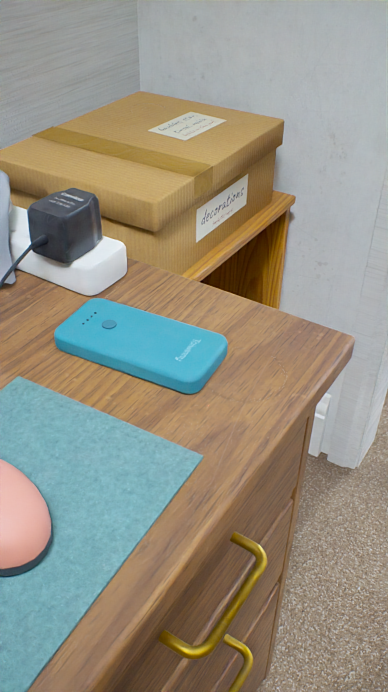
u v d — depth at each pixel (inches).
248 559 23.94
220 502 16.40
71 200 23.23
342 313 48.27
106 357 20.28
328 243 45.80
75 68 41.52
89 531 15.55
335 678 41.58
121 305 22.26
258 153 38.19
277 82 41.67
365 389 50.27
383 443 58.06
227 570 21.36
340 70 39.07
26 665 12.99
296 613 45.10
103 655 13.28
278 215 42.52
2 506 14.38
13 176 34.74
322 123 41.44
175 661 19.89
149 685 18.50
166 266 33.87
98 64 43.17
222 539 19.63
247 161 37.29
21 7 36.37
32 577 14.56
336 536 50.18
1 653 13.18
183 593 18.21
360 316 46.72
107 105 41.84
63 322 21.50
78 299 23.76
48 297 23.86
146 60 46.25
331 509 52.23
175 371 19.46
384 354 48.10
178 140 36.87
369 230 43.52
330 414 54.31
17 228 25.38
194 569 15.72
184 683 21.71
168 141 36.74
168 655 19.05
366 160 41.10
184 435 18.27
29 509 14.52
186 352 20.20
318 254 46.74
